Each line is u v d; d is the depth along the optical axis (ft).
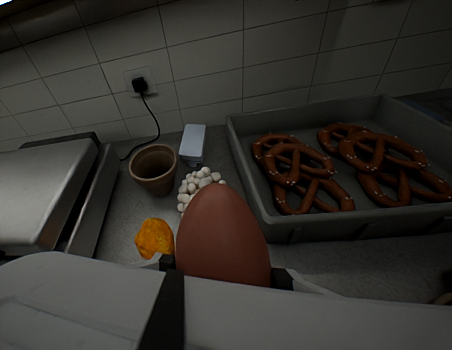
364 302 0.188
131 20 1.463
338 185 1.075
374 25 1.383
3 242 0.792
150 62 1.654
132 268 0.267
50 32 1.540
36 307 0.183
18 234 0.799
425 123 1.112
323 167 1.147
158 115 1.983
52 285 0.213
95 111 1.991
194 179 1.180
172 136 2.046
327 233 0.885
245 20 1.424
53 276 0.233
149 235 0.999
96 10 1.432
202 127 1.648
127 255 1.142
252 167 1.422
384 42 1.448
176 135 2.044
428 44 1.430
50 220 0.863
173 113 1.959
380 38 1.433
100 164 1.445
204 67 1.657
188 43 1.545
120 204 1.470
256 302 0.194
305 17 1.386
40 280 0.222
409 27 1.371
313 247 0.951
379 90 1.692
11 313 0.173
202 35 1.504
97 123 2.085
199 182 1.128
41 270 0.245
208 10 1.398
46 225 0.837
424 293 0.706
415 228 0.814
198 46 1.555
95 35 1.541
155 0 1.376
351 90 1.708
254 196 0.986
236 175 1.442
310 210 1.070
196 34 1.501
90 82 1.795
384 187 1.062
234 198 0.371
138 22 1.470
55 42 1.587
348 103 1.449
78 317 0.170
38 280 0.221
